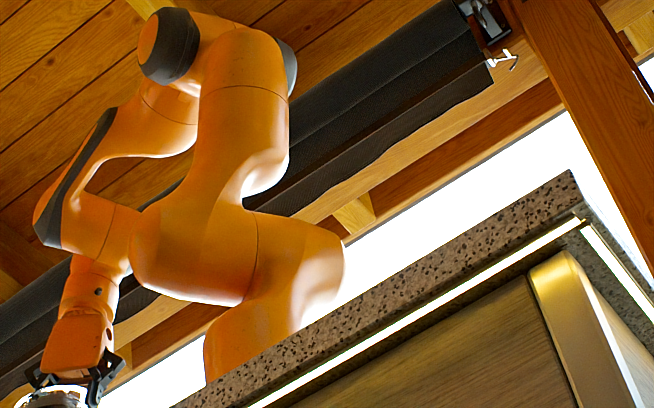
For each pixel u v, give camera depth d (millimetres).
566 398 599
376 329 684
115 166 2537
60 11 2267
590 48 1907
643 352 731
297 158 2188
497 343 650
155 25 1290
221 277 1100
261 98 1194
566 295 636
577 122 1831
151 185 2582
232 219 1114
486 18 2039
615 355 600
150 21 1302
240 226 1114
